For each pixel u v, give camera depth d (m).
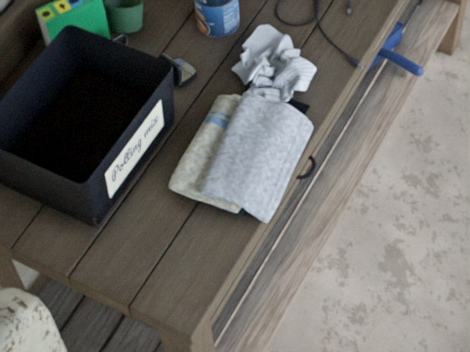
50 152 1.790
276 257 2.397
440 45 3.025
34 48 1.964
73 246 1.688
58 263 1.669
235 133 1.755
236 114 1.776
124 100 1.825
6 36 1.875
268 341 2.269
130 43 1.959
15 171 1.676
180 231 1.695
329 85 1.869
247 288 2.368
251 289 2.349
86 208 1.650
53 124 1.803
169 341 1.761
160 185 1.753
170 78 1.727
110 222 1.713
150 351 2.268
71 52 1.838
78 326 2.315
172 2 2.020
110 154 1.624
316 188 2.510
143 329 2.302
